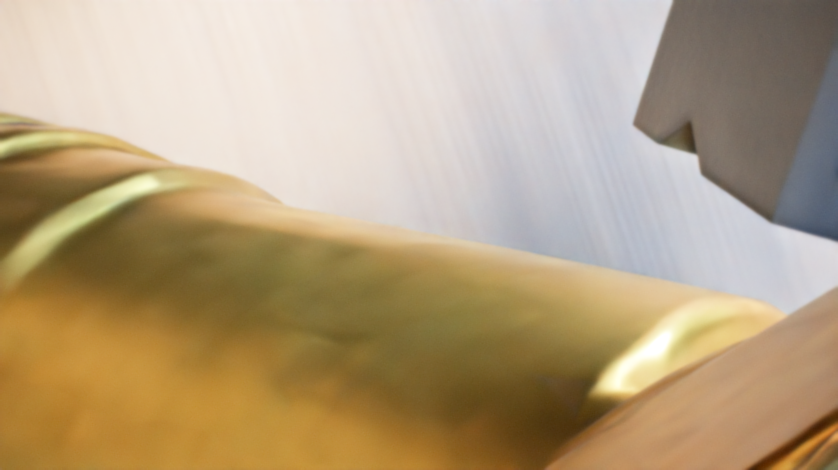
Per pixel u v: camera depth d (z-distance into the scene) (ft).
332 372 0.339
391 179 0.556
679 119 0.271
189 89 0.545
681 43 0.276
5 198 0.398
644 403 0.304
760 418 0.260
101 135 0.441
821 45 0.241
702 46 0.270
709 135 0.262
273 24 0.550
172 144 0.544
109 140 0.443
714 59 0.265
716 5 0.269
